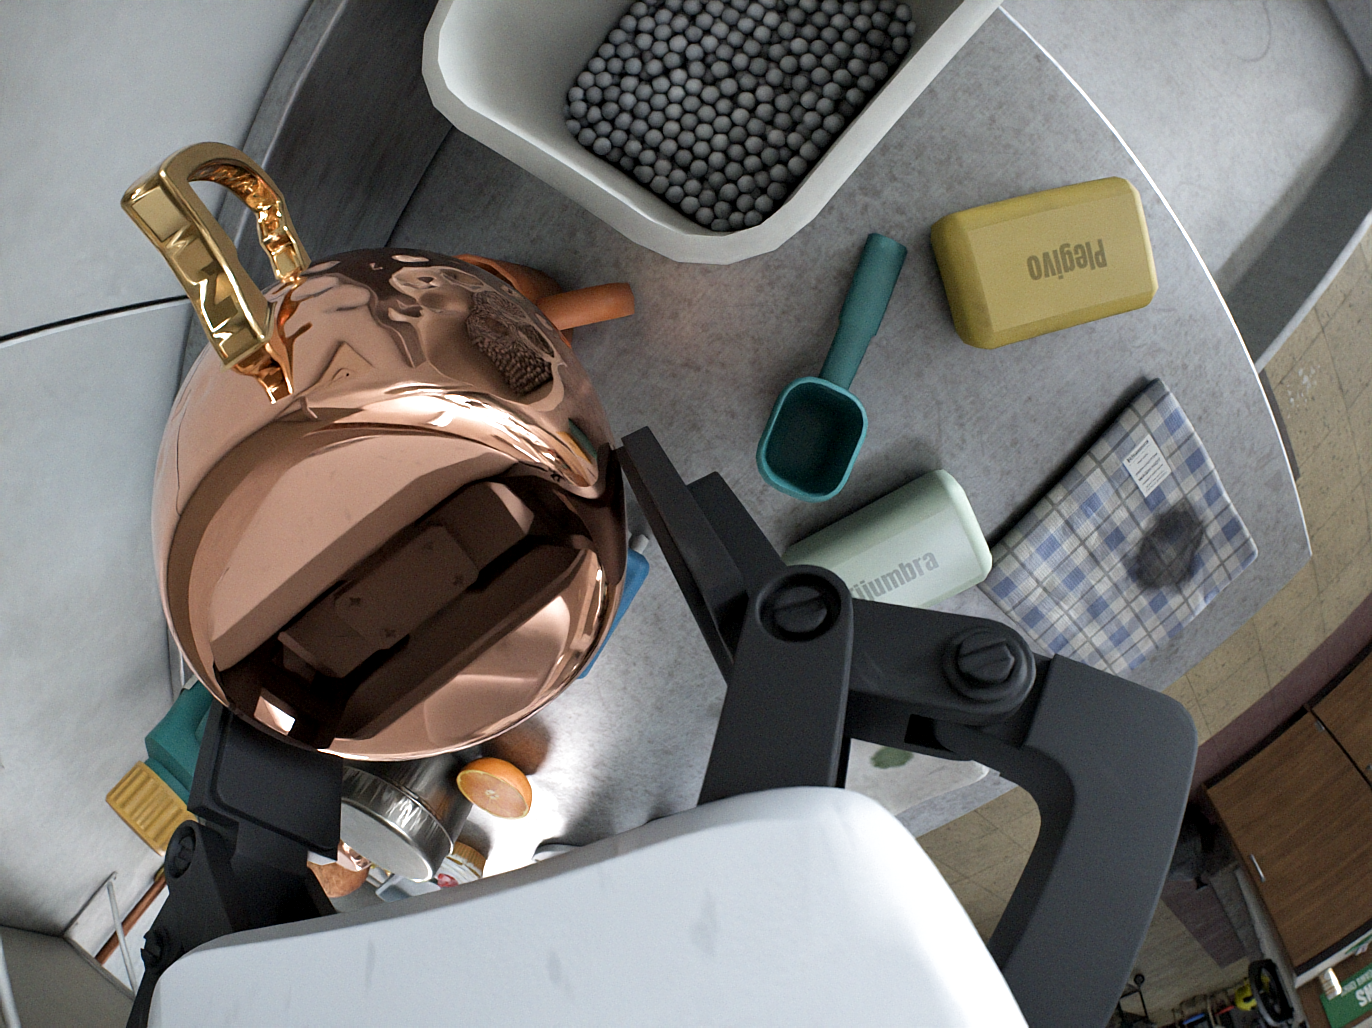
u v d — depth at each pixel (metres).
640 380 0.263
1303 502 0.843
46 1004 0.124
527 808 0.409
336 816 0.083
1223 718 1.190
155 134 0.102
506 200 0.233
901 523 0.232
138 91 0.084
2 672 0.146
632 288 0.243
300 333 0.052
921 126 0.180
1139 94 0.246
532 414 0.061
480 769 0.400
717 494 0.081
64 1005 0.146
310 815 0.077
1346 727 0.838
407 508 0.057
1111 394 0.208
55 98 0.060
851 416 0.226
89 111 0.074
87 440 0.156
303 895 0.067
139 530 0.227
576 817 0.454
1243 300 0.273
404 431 0.052
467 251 0.249
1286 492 0.192
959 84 0.166
